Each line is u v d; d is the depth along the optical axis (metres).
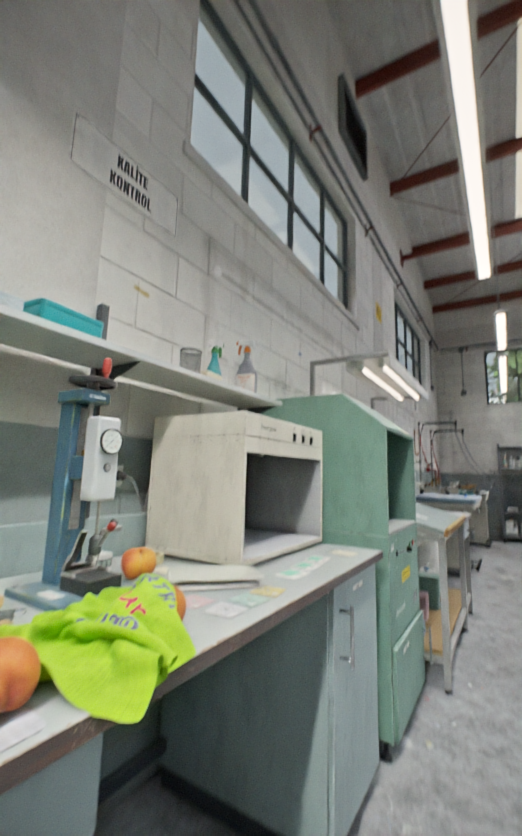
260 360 2.235
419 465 5.778
